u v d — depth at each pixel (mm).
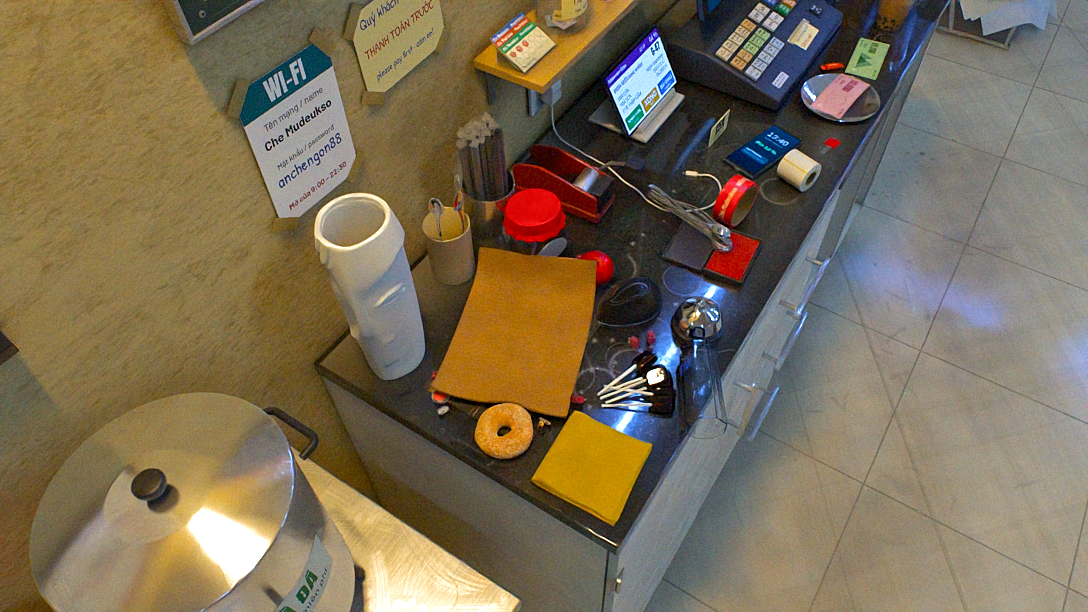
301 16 905
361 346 1142
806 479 2046
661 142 1529
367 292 1017
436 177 1295
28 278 754
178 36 777
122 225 819
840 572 1892
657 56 1558
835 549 1929
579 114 1588
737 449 2104
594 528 1040
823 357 2285
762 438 2123
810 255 1558
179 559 724
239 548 736
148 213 840
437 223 1195
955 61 3184
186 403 839
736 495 2021
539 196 1277
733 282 1291
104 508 750
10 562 880
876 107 1563
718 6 1550
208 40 813
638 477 1085
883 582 1876
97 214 788
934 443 2105
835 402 2190
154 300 897
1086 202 2667
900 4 1695
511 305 1274
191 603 708
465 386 1165
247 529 747
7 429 805
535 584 1386
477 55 1246
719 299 1281
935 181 2743
